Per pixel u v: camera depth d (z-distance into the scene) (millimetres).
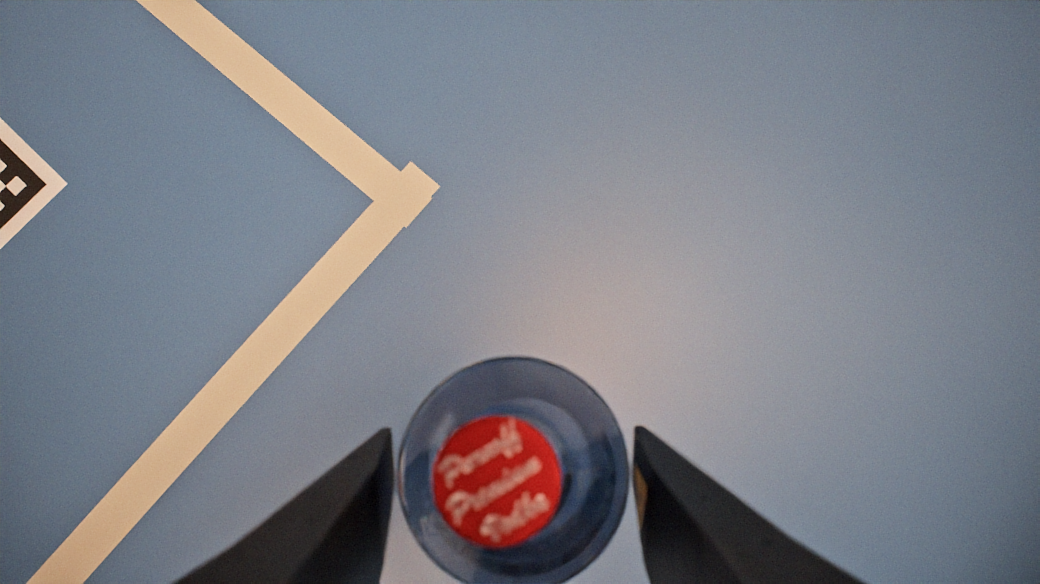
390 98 326
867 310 322
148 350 307
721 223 325
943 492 313
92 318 307
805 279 323
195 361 307
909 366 320
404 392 309
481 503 82
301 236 316
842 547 308
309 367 308
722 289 321
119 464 300
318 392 307
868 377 318
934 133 335
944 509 312
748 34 338
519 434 84
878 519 310
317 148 321
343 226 317
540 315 316
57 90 320
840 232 327
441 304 315
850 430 315
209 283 312
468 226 320
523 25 334
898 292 324
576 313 317
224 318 310
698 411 313
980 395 319
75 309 308
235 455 302
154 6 327
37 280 309
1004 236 330
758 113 333
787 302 321
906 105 337
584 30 335
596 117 329
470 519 82
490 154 325
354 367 309
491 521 82
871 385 318
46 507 296
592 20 336
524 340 314
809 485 311
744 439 312
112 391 304
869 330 321
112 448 300
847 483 311
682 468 106
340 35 330
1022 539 311
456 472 83
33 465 298
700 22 338
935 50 341
